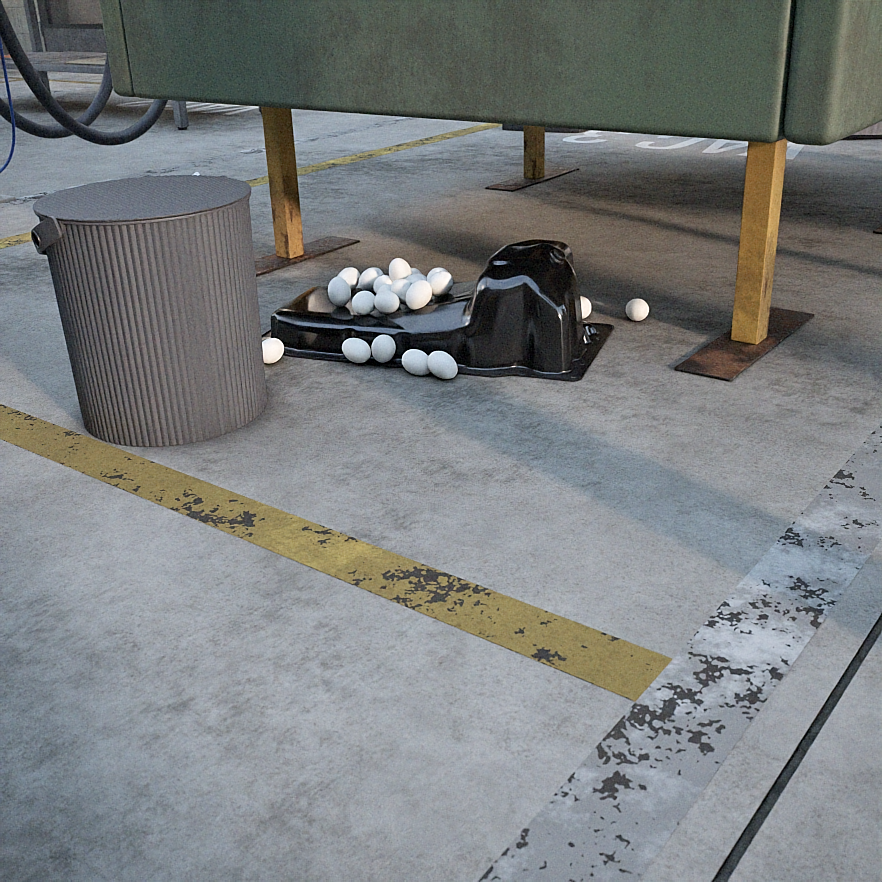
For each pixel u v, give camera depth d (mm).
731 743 928
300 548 1265
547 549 1244
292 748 944
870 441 1481
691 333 1927
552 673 1029
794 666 1026
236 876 813
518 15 1592
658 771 900
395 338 1834
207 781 909
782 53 1379
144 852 839
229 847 840
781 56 1381
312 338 1893
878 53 1445
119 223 1398
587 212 2857
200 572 1224
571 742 938
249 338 1586
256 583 1198
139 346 1481
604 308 2080
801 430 1525
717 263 2349
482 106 1689
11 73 7564
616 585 1168
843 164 3352
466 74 1686
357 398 1696
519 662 1047
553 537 1269
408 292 1844
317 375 1797
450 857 823
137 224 1405
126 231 1409
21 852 843
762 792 875
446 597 1157
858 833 831
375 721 973
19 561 1262
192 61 2063
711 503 1333
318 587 1186
